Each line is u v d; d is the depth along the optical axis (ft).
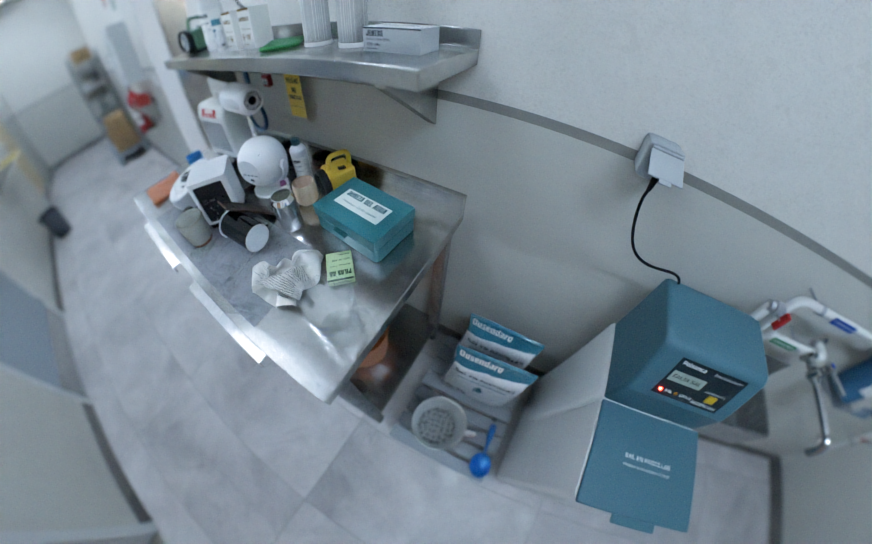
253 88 2.339
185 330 4.211
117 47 4.054
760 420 1.522
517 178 2.132
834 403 0.987
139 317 4.199
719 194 1.317
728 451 2.714
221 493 2.489
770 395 1.810
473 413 3.438
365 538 2.399
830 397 1.042
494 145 2.049
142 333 3.978
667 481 1.235
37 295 3.119
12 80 5.155
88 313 3.969
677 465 1.300
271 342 1.639
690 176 1.381
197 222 2.005
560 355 3.425
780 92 0.798
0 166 3.067
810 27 0.533
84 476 1.568
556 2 1.211
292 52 1.552
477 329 3.100
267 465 2.921
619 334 2.073
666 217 1.636
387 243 2.130
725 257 1.500
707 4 0.803
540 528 2.481
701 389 1.299
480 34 1.529
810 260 1.062
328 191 2.549
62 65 7.248
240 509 2.398
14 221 3.458
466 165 2.301
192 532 1.982
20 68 5.310
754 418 1.604
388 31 1.328
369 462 3.155
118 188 7.351
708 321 1.402
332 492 2.799
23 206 4.236
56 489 1.073
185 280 4.999
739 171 1.165
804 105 0.738
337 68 1.323
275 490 2.692
